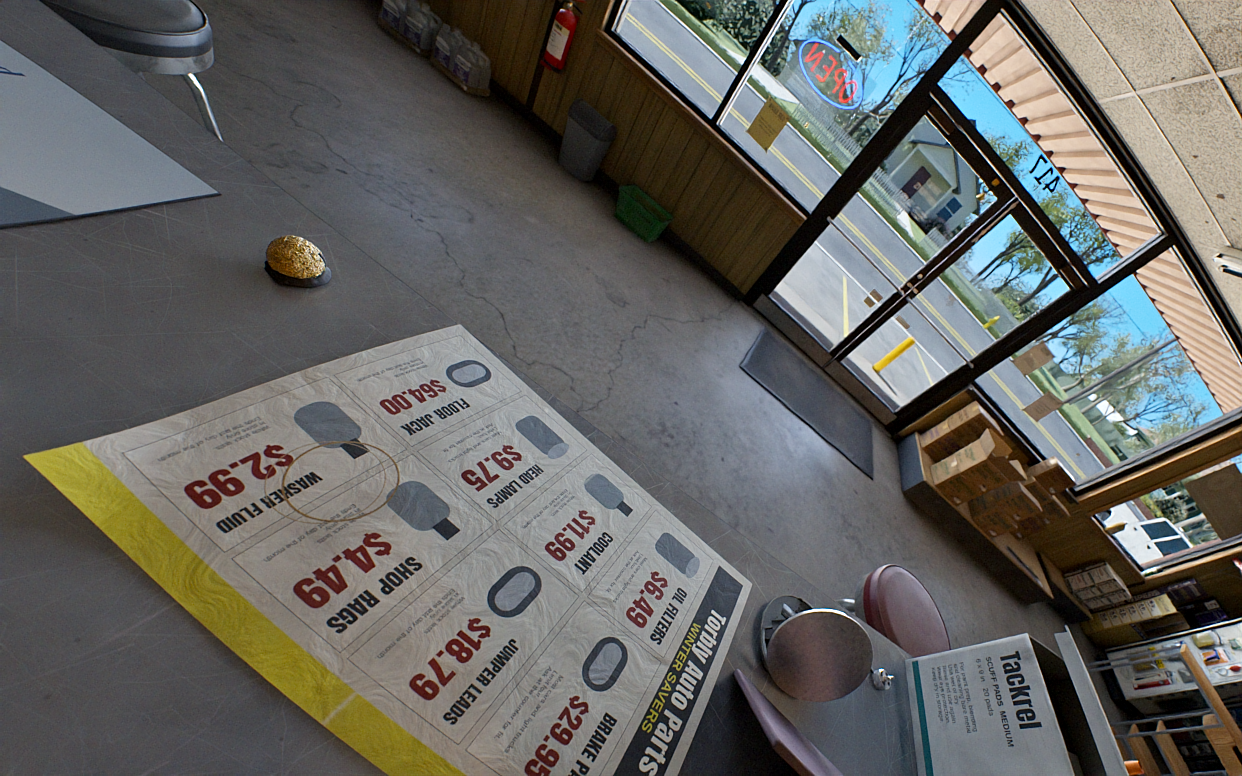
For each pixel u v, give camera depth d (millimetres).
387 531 309
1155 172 2124
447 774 254
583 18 2535
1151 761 2998
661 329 2510
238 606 234
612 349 2111
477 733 276
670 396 2189
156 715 189
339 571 277
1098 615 4440
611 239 2772
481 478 381
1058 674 567
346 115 1845
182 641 211
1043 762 410
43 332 233
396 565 301
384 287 434
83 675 179
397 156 1914
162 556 222
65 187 279
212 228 345
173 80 1338
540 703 310
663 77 2687
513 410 448
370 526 304
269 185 407
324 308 378
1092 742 506
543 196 2549
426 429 373
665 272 2987
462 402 413
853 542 2488
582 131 2752
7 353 217
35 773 155
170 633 209
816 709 475
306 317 362
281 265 351
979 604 3113
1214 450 3083
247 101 1513
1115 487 3555
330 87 1882
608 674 353
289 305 357
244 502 262
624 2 2485
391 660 269
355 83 2022
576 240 2491
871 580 1095
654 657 387
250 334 323
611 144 3007
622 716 340
